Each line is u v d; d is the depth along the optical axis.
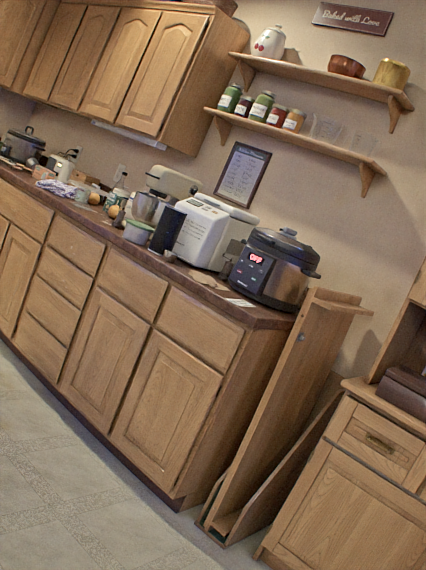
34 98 3.313
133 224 2.170
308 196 2.400
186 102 2.578
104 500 1.911
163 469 1.965
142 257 2.097
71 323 2.341
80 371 2.279
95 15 2.993
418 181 2.099
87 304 2.318
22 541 1.515
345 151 2.101
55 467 1.976
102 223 2.354
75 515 1.753
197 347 1.911
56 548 1.553
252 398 2.048
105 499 1.920
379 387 1.716
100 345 2.215
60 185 2.751
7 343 2.814
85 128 3.422
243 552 1.935
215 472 2.112
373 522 1.643
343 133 2.320
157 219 2.409
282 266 1.988
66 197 2.670
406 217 2.119
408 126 2.140
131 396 2.082
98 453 2.213
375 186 2.211
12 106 3.707
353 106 2.300
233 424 2.028
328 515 1.740
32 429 2.160
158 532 1.857
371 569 1.624
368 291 2.192
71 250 2.389
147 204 2.373
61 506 1.767
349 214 2.273
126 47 2.775
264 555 1.919
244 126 2.566
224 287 2.051
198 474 2.002
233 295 1.981
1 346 2.781
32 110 3.849
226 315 1.875
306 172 2.416
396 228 2.142
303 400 2.119
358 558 1.656
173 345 1.977
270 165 2.536
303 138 2.223
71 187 2.751
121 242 2.177
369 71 2.264
